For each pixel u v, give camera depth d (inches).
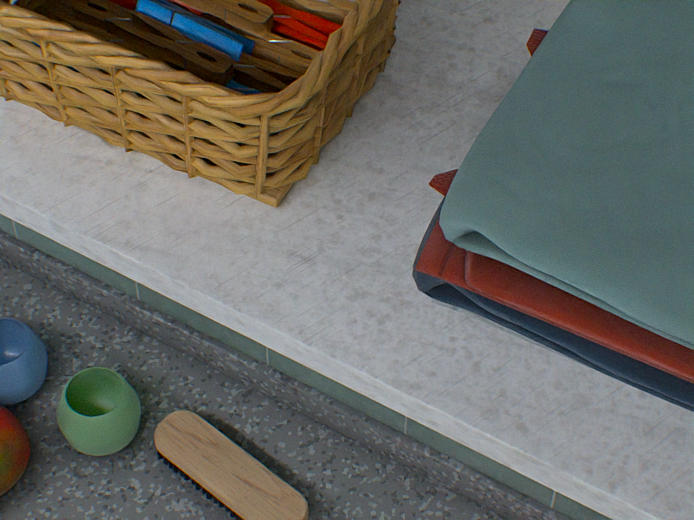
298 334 31.23
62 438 59.14
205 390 60.55
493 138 30.49
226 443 57.33
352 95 34.21
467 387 30.48
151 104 32.19
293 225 32.97
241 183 33.03
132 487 57.87
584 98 31.43
